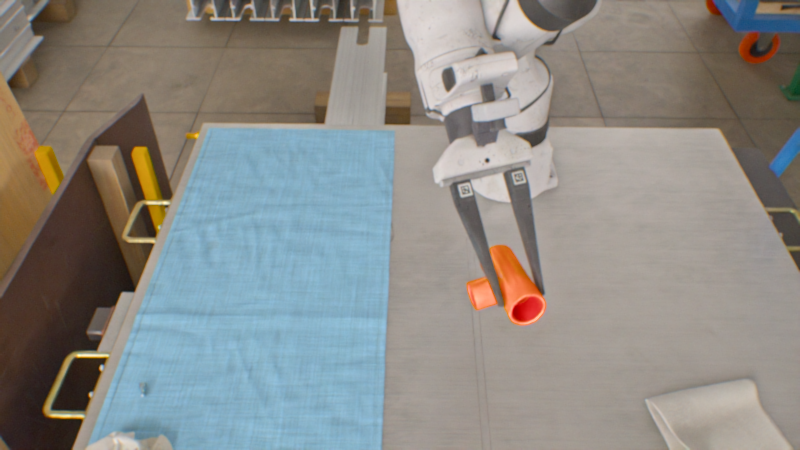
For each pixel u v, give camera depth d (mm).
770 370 972
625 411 923
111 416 914
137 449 860
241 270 1111
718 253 1144
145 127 1429
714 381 959
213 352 991
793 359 987
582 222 1200
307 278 1098
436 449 881
